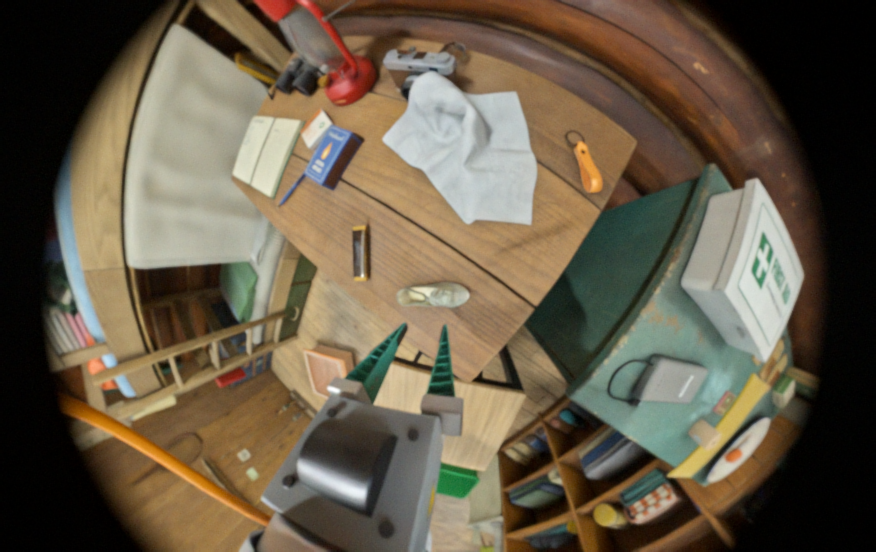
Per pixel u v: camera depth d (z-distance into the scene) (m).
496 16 0.141
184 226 0.741
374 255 0.319
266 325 1.135
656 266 0.171
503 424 0.396
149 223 0.497
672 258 0.139
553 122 0.213
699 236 0.114
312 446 0.053
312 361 1.408
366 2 0.156
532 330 0.452
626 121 0.182
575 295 0.343
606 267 0.285
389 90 0.259
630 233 0.253
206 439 0.792
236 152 0.843
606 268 0.284
